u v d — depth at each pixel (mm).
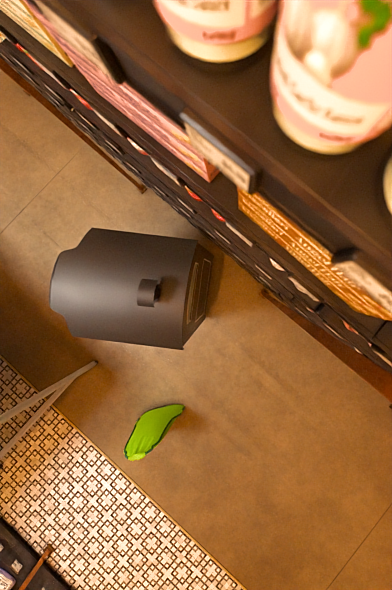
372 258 123
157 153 341
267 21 112
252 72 131
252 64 131
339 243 146
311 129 104
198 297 1125
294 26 75
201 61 132
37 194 1584
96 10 134
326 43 70
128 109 303
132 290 799
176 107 152
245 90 130
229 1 96
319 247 220
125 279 804
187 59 132
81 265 813
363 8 58
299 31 74
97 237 871
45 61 352
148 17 134
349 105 85
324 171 126
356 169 127
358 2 57
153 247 859
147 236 895
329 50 71
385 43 63
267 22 112
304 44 76
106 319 816
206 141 136
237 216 333
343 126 96
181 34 113
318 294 327
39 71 614
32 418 1265
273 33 124
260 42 122
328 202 125
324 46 71
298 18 72
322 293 325
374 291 143
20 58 617
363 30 62
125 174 1338
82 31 136
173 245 872
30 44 356
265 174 132
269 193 160
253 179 136
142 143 342
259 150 128
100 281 802
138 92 169
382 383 240
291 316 651
